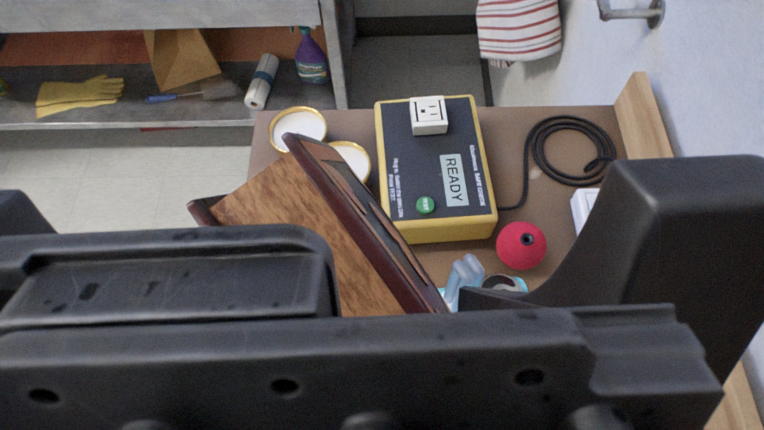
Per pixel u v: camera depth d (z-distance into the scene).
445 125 0.622
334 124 0.730
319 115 0.669
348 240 0.150
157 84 1.711
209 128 1.868
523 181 0.675
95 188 1.760
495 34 1.128
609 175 0.060
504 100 1.587
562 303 0.078
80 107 1.674
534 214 0.652
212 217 0.149
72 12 1.222
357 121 0.731
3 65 1.773
